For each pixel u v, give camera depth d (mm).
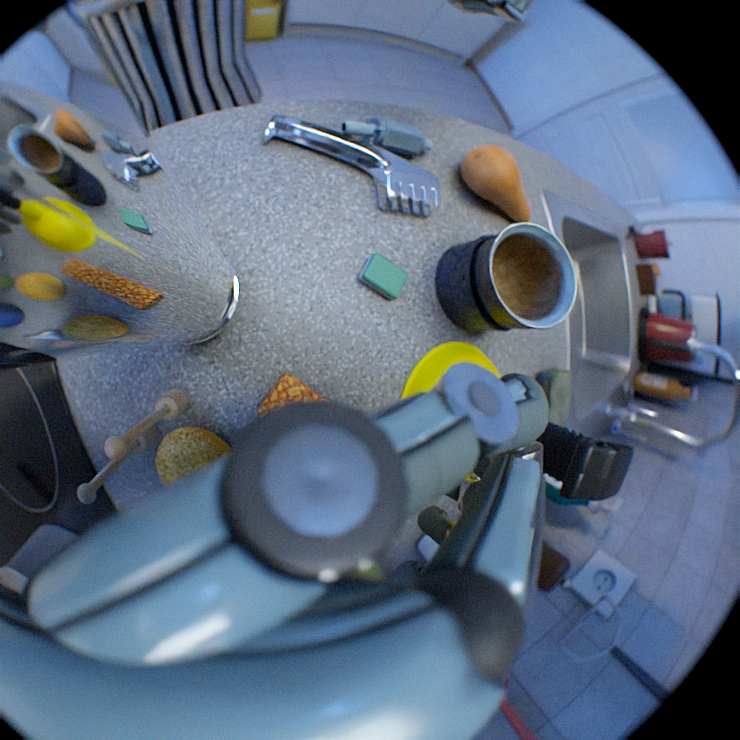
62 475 182
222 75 207
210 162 166
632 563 129
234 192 179
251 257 195
